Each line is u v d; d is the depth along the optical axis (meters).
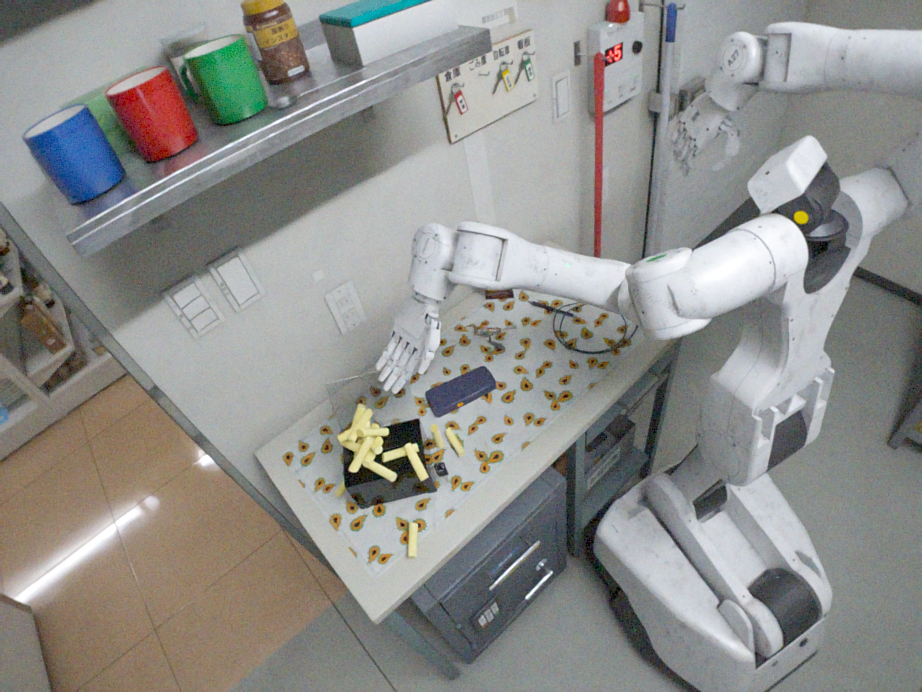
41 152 0.475
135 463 2.265
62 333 2.486
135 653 1.663
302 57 0.677
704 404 0.949
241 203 0.853
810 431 0.918
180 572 1.864
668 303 0.644
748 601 1.118
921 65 0.496
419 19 0.685
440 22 0.707
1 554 2.014
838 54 0.585
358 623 1.655
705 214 2.015
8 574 1.940
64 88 0.596
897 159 0.660
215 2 0.668
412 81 0.671
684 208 1.851
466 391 1.137
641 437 1.967
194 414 0.991
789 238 0.624
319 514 1.015
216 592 1.792
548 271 0.829
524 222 1.397
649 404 2.062
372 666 1.555
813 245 0.680
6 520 2.141
